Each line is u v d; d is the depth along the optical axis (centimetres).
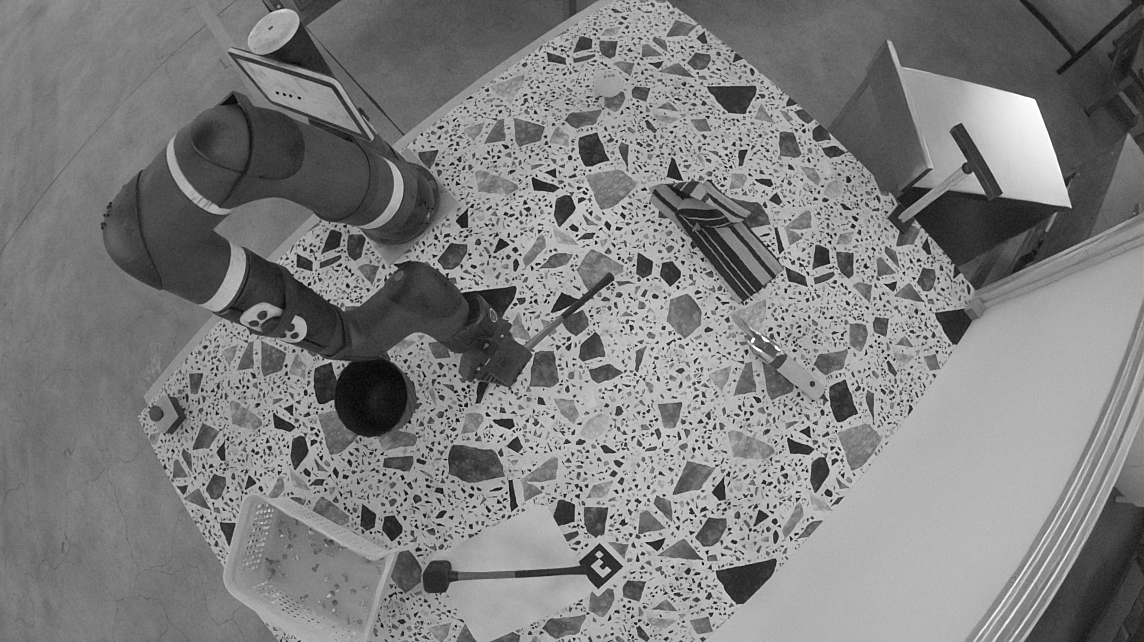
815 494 104.4
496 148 120.8
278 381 108.3
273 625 95.8
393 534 101.8
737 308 113.0
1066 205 116.2
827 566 86.0
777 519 103.3
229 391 107.5
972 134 119.7
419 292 75.0
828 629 69.1
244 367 108.8
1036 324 82.4
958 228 140.0
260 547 97.2
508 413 107.8
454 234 116.0
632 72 126.1
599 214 117.3
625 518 103.4
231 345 109.9
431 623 97.7
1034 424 63.2
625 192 118.6
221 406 106.7
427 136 121.6
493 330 86.1
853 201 119.3
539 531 102.3
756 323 112.4
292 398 107.6
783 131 123.1
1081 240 117.2
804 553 97.7
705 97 124.7
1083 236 117.1
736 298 112.4
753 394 109.1
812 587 84.0
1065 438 54.0
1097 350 58.8
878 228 117.9
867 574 73.4
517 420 107.5
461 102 124.1
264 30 56.9
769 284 114.3
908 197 121.8
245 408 106.8
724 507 103.9
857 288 114.4
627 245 115.8
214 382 107.9
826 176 120.6
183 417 104.5
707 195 115.2
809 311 113.1
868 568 74.6
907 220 117.3
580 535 102.6
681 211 115.3
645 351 110.8
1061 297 79.2
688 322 112.3
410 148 120.8
